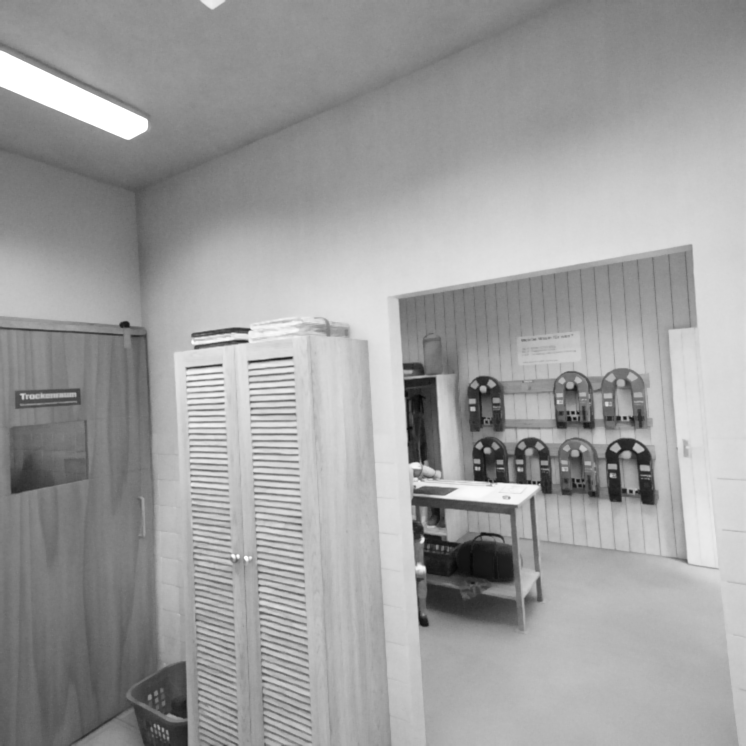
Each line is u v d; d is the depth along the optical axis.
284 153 2.450
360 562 2.038
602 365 4.841
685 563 4.413
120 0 1.635
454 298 5.657
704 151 1.540
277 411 1.925
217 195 2.711
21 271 2.557
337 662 1.872
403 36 1.858
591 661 3.004
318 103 2.250
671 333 4.427
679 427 4.401
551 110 1.776
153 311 3.025
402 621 2.114
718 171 1.522
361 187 2.209
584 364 4.927
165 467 2.973
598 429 4.865
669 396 4.551
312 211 2.359
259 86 2.106
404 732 2.113
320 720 1.815
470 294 5.555
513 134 1.847
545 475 5.043
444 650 3.195
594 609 3.642
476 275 1.926
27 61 1.871
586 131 1.715
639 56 1.632
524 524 5.255
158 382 3.005
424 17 1.772
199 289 2.799
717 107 1.524
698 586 3.951
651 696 2.675
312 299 2.364
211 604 2.133
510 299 5.313
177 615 2.916
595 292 4.872
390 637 2.146
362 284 2.210
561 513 5.055
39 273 2.625
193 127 2.397
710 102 1.533
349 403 2.044
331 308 2.304
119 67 1.952
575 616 3.551
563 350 5.024
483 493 3.697
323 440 1.884
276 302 2.488
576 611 3.623
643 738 2.384
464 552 3.744
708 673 2.855
